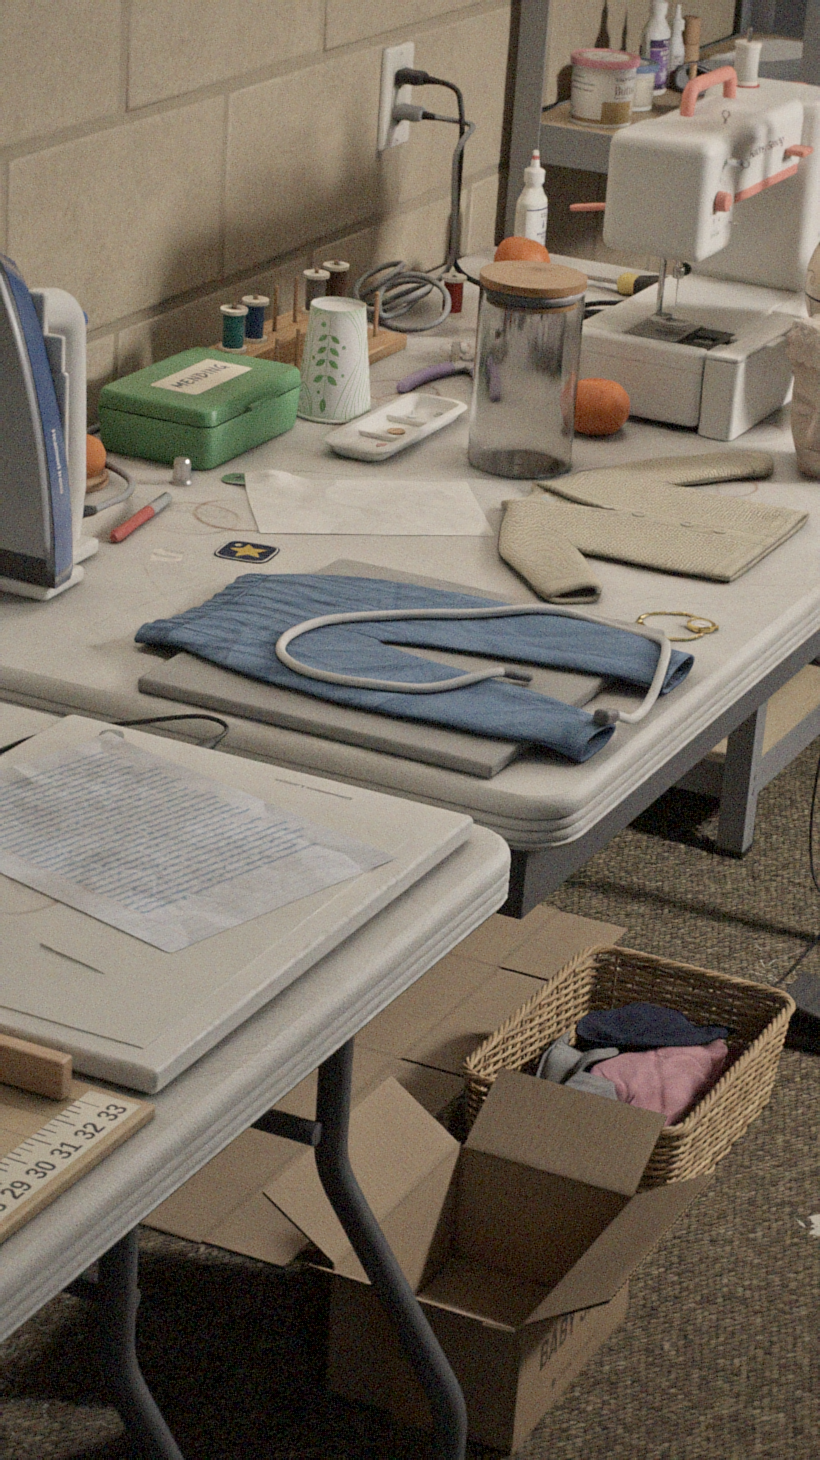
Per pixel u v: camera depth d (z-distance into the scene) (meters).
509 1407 2.828
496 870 2.233
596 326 3.222
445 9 3.660
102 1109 1.861
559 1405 2.926
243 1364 2.954
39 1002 1.952
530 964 3.739
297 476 2.975
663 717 2.501
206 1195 3.218
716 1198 3.282
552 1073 3.336
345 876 2.144
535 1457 2.849
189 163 3.205
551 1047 3.357
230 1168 3.270
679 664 2.544
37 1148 1.816
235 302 3.361
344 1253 2.887
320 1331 3.012
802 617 2.759
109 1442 2.830
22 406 2.570
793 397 3.080
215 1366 2.948
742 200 3.388
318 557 2.789
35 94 2.922
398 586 2.672
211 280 3.301
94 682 2.490
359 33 3.478
